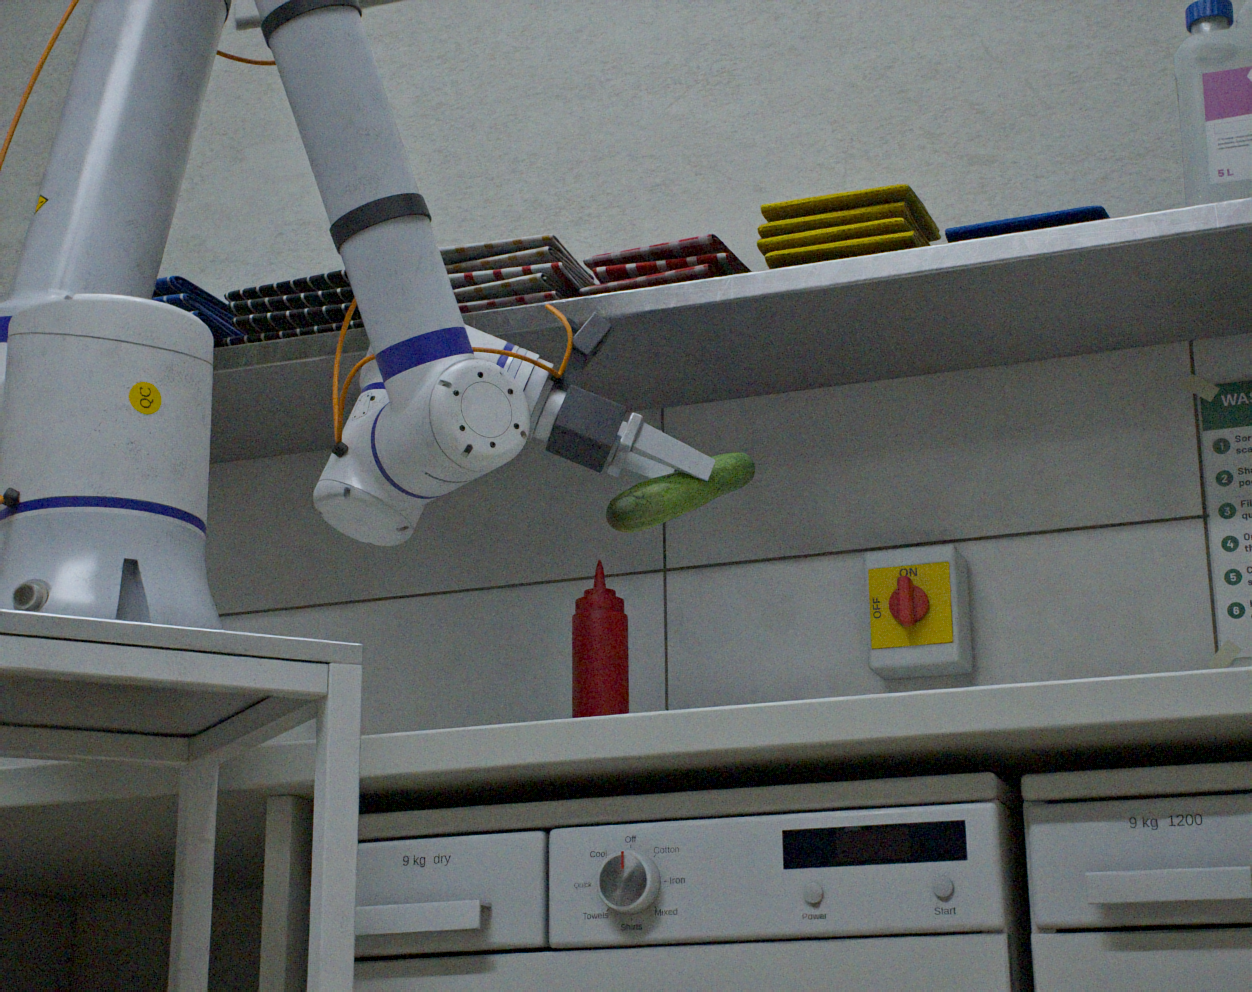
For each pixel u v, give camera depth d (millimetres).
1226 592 2381
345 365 2502
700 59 2763
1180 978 1741
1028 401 2510
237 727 1852
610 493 2655
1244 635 2364
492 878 1925
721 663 2553
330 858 1643
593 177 2772
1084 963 1767
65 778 2045
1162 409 2457
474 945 1916
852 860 1823
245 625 2776
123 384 1762
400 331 2030
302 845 2024
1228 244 2207
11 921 2626
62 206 2025
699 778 1967
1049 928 1784
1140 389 2471
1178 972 1742
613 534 2640
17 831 2196
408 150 2874
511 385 2032
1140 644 2400
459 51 2885
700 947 1853
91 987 2718
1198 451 2434
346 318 2201
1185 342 2468
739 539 2584
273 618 2765
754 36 2746
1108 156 2553
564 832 1914
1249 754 1867
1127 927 1856
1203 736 1789
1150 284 2302
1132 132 2551
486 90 2857
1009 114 2607
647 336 2424
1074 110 2581
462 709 2648
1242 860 1743
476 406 2006
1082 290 2314
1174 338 2454
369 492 2099
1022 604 2453
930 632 2402
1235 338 2451
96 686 1752
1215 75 2313
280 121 2951
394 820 1972
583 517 2659
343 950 1631
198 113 2131
